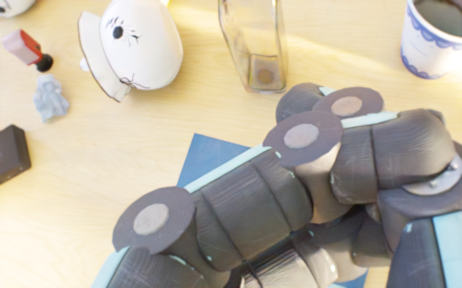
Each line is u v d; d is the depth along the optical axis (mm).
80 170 441
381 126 88
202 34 463
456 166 80
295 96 140
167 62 384
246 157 98
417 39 332
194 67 452
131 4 361
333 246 105
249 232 89
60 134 462
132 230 91
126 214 97
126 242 89
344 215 110
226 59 447
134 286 77
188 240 86
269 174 91
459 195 76
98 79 380
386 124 88
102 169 436
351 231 105
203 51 456
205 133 425
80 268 406
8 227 439
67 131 461
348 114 118
